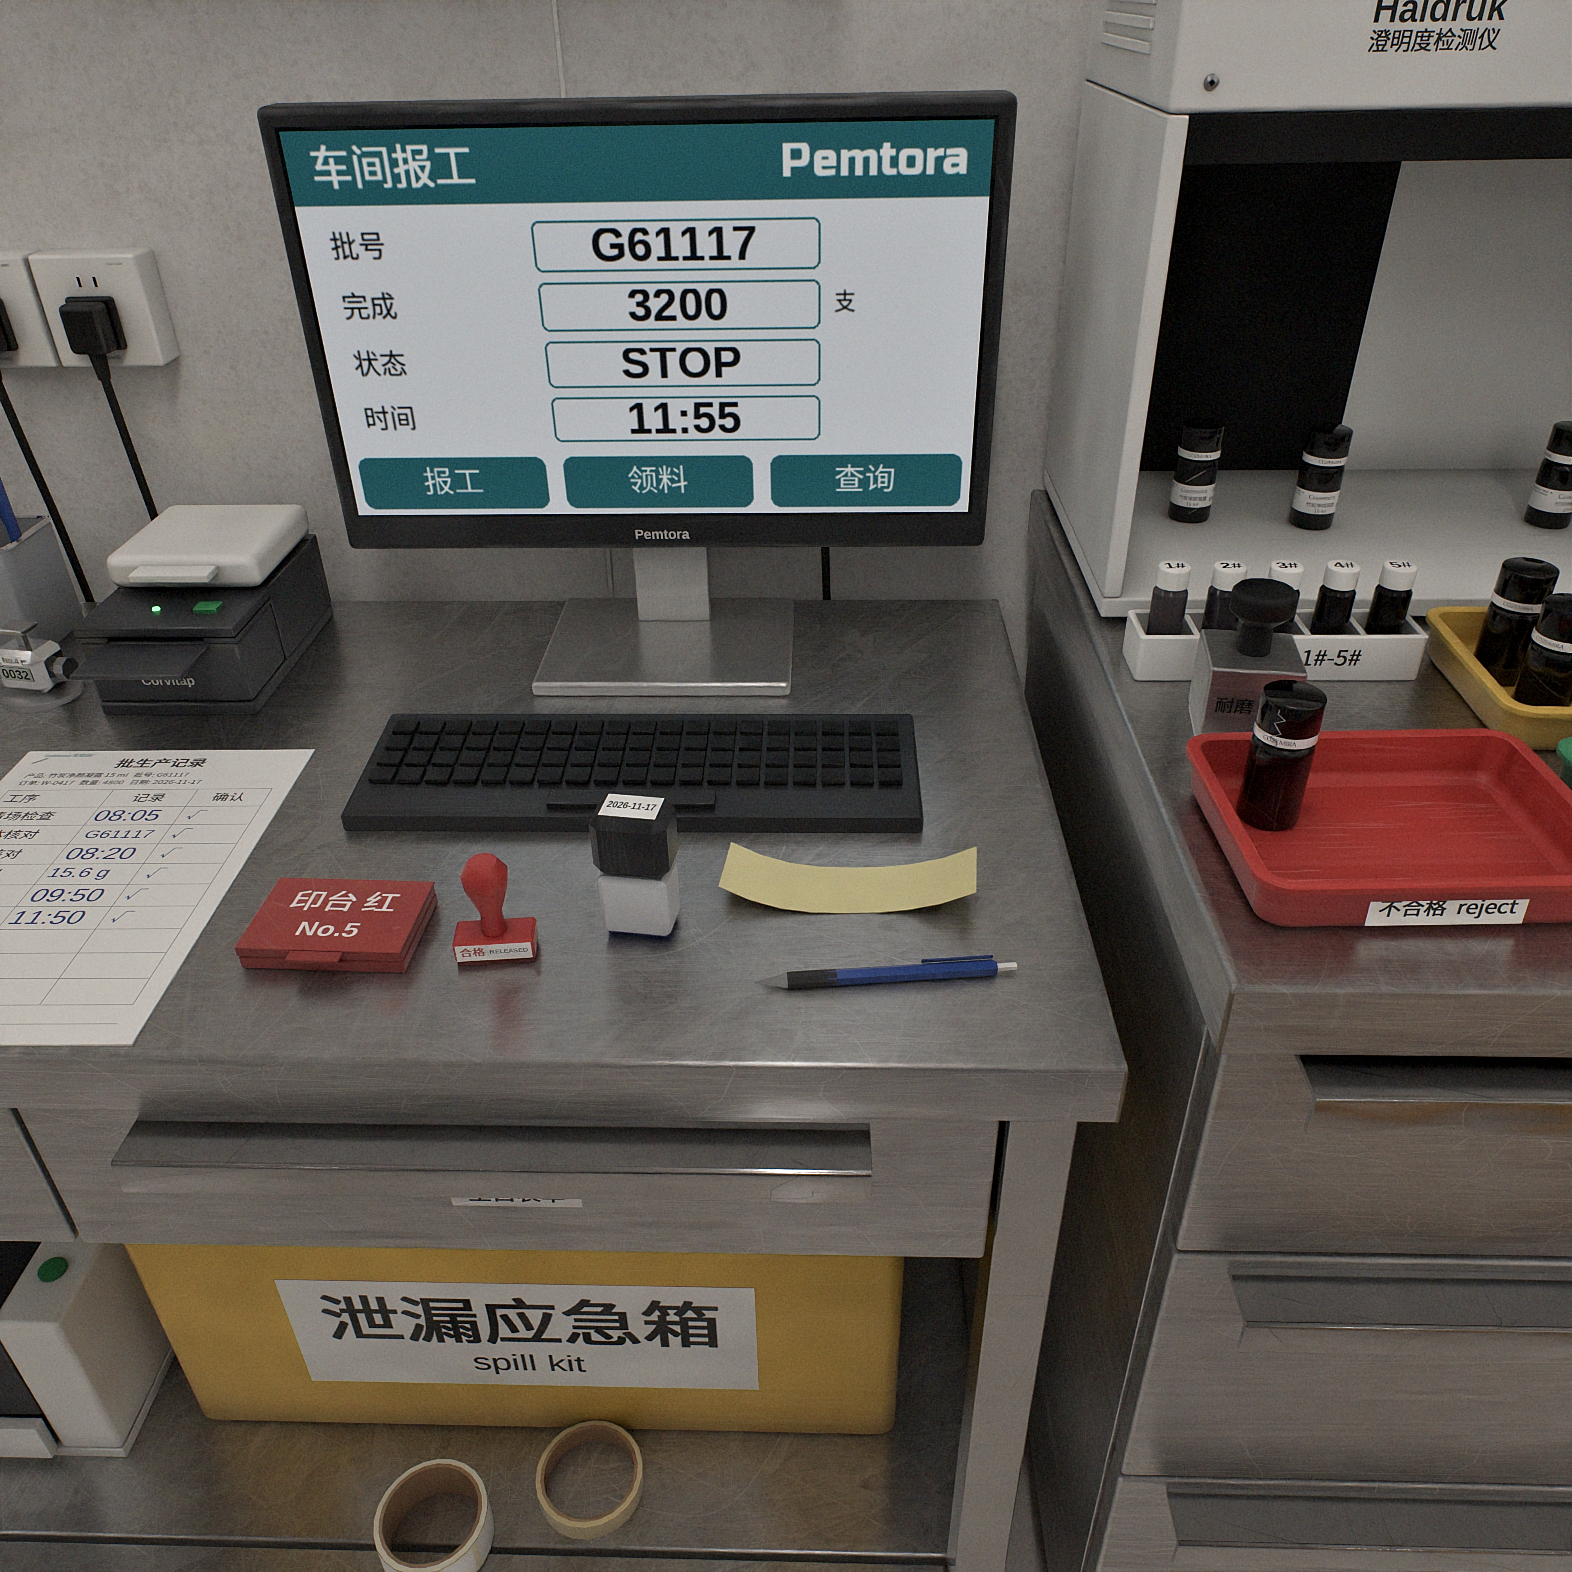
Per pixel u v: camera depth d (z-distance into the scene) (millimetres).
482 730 883
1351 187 904
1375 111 663
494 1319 1018
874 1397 1061
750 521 963
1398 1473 769
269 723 941
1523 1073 558
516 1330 1025
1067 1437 939
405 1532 1034
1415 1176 623
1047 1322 1023
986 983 686
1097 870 841
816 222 845
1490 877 546
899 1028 658
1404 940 558
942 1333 1176
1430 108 661
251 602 945
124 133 958
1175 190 685
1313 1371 715
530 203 844
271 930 710
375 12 909
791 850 793
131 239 1000
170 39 922
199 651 907
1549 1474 764
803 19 903
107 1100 668
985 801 836
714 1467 1075
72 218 992
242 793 858
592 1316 1011
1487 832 619
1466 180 900
